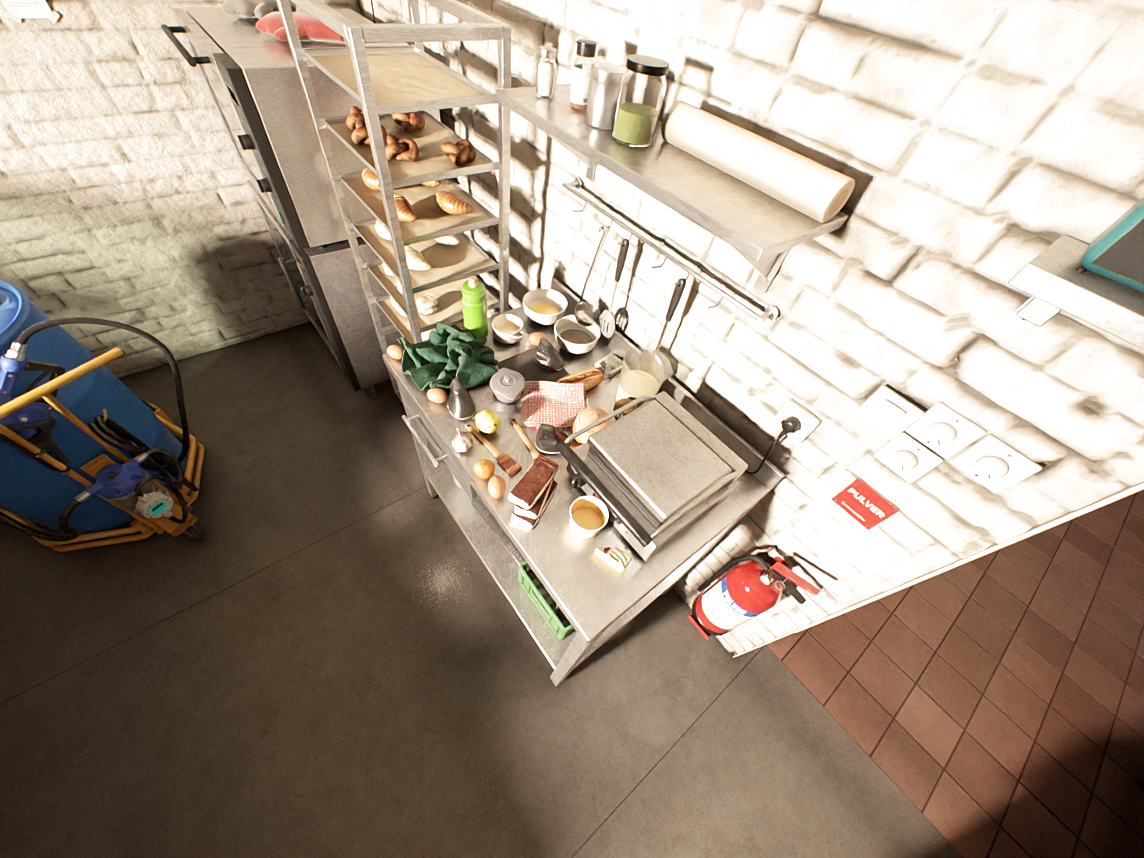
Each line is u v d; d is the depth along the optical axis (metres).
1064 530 2.301
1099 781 1.596
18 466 1.307
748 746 1.541
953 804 1.503
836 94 0.701
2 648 1.468
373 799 1.342
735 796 1.449
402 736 1.447
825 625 1.842
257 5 1.462
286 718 1.441
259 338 2.499
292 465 2.022
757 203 0.740
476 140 1.569
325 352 2.490
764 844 1.381
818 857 1.377
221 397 2.213
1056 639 1.919
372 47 1.210
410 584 1.753
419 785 1.375
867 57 0.653
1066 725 1.703
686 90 0.890
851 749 1.571
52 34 1.417
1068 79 0.521
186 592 1.640
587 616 0.893
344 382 2.368
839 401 0.921
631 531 0.833
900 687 1.721
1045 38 0.519
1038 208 0.583
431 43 1.520
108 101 1.583
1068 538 2.271
